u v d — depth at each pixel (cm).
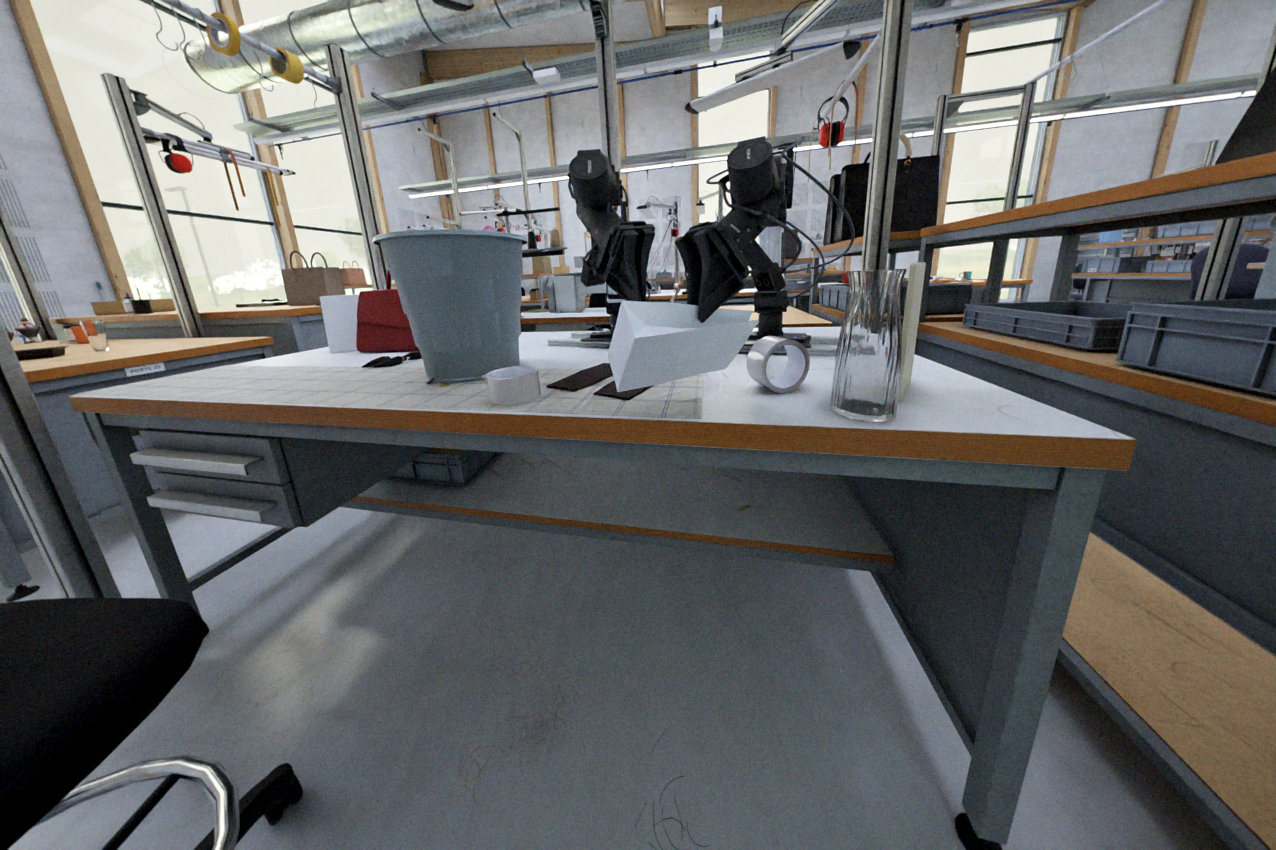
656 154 633.5
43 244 396.0
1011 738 51.3
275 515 77.3
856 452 46.2
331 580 119.1
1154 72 649.7
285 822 64.8
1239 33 616.8
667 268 919.5
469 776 69.7
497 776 69.5
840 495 103.4
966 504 61.0
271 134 502.3
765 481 112.3
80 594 86.2
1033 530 46.5
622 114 853.2
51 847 63.3
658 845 60.0
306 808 66.5
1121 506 64.2
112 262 436.2
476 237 69.7
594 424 53.8
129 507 89.6
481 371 77.6
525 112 911.0
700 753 71.3
